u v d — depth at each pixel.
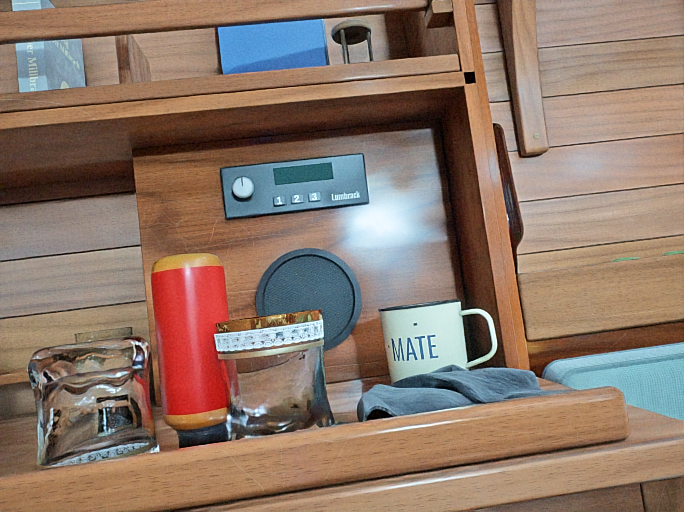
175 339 0.386
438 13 0.641
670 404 0.589
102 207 0.828
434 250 0.723
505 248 0.652
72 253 0.824
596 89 0.908
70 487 0.289
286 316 0.346
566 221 0.882
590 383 0.583
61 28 0.615
